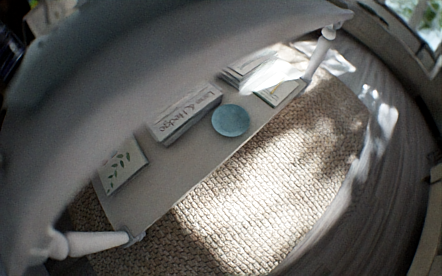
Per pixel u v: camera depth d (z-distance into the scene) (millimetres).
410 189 462
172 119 417
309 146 580
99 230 430
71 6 413
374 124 652
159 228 458
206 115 492
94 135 60
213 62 88
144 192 393
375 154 572
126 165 401
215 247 437
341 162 548
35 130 55
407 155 562
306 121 628
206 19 91
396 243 346
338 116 645
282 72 586
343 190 511
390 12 556
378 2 610
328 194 497
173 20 94
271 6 114
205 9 103
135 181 405
